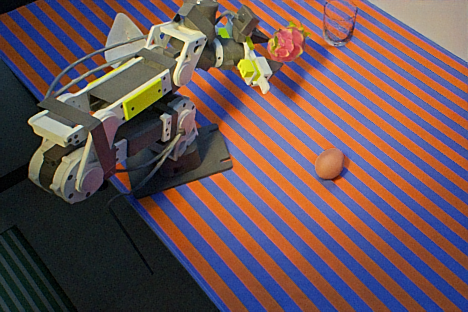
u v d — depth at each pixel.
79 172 0.691
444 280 0.880
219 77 1.167
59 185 0.683
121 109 0.722
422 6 1.215
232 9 1.316
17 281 1.680
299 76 1.175
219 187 0.985
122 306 1.635
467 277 0.885
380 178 1.004
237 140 1.056
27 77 1.151
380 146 1.053
